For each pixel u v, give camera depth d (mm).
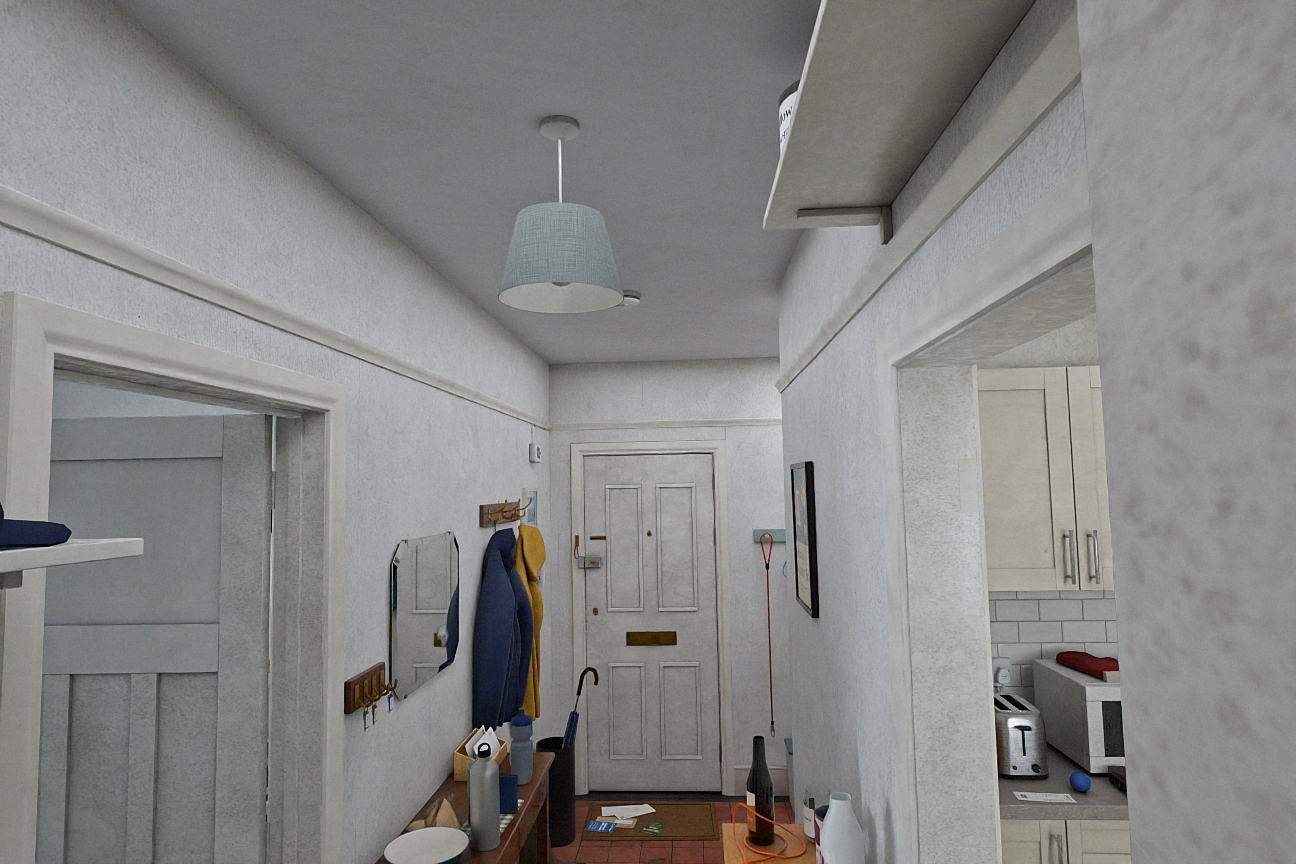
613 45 1285
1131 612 88
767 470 4454
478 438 3046
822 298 1951
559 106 1487
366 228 2031
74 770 1709
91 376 1152
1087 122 95
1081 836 2076
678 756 4364
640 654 4426
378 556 2057
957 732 1206
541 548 3701
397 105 1470
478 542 3010
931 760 1206
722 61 1340
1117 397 89
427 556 2389
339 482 1805
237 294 1414
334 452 1795
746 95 1459
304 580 1752
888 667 1367
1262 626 67
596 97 1455
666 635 4418
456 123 1547
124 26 1168
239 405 1527
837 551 1830
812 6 1190
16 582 759
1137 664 87
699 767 4358
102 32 1124
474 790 2040
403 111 1494
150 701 1705
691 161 1751
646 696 4407
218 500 1744
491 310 3175
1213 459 73
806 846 1613
